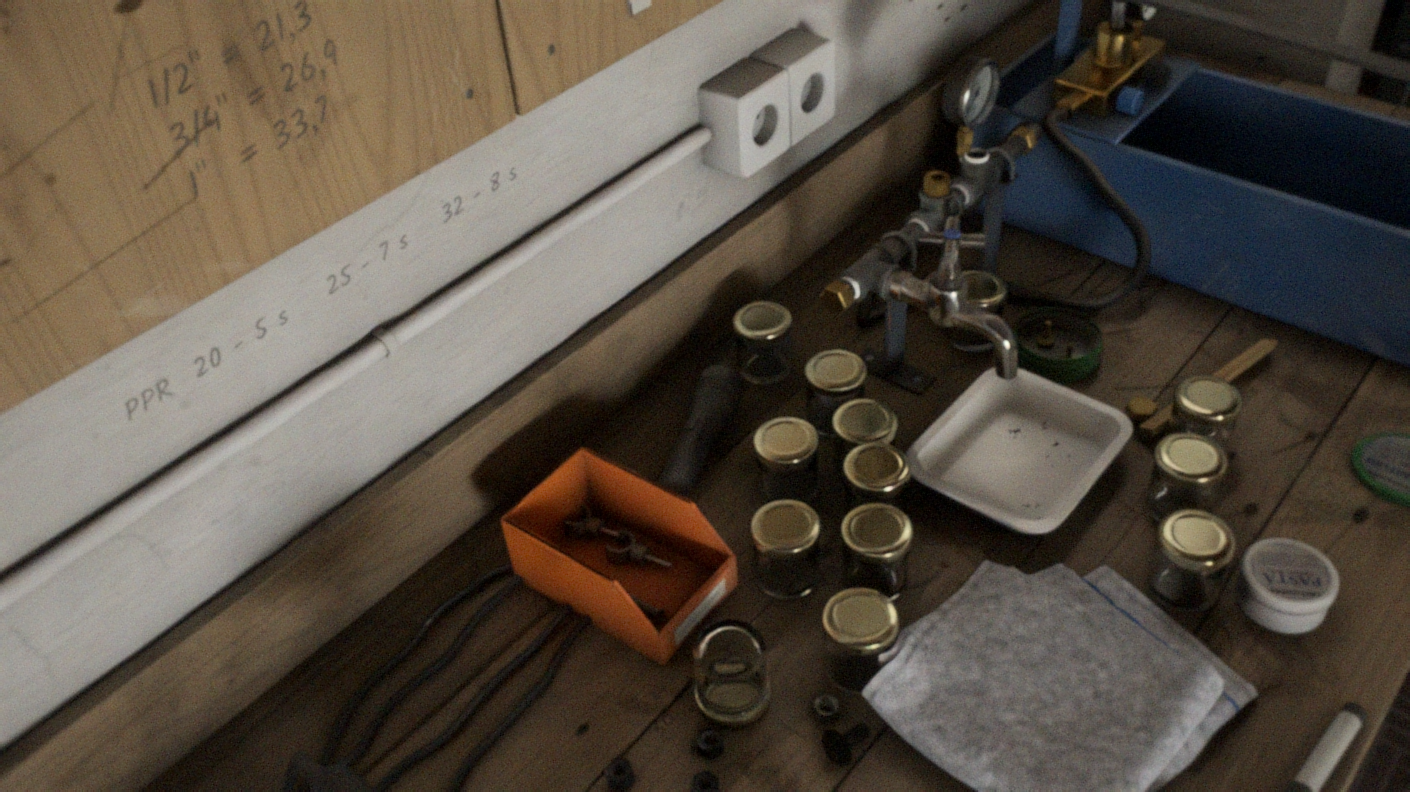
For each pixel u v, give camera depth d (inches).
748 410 47.09
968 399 44.71
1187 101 54.35
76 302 28.96
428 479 40.70
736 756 35.95
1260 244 47.59
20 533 31.09
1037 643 36.64
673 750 36.24
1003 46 60.74
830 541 41.99
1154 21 67.52
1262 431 44.47
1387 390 45.63
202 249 30.98
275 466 36.65
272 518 37.35
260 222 31.98
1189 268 50.21
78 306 29.03
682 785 35.36
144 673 34.73
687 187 46.91
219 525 35.89
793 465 41.43
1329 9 61.30
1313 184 52.67
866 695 35.73
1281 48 63.86
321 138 32.41
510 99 37.02
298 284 34.71
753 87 44.63
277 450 36.47
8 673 32.40
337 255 35.36
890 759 35.55
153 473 33.45
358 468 39.32
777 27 47.34
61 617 32.98
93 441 31.67
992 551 41.10
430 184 37.01
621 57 40.05
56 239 28.00
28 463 30.52
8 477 30.26
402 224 36.78
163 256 30.22
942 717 35.11
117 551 33.53
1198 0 65.32
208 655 36.30
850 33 51.43
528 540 39.25
